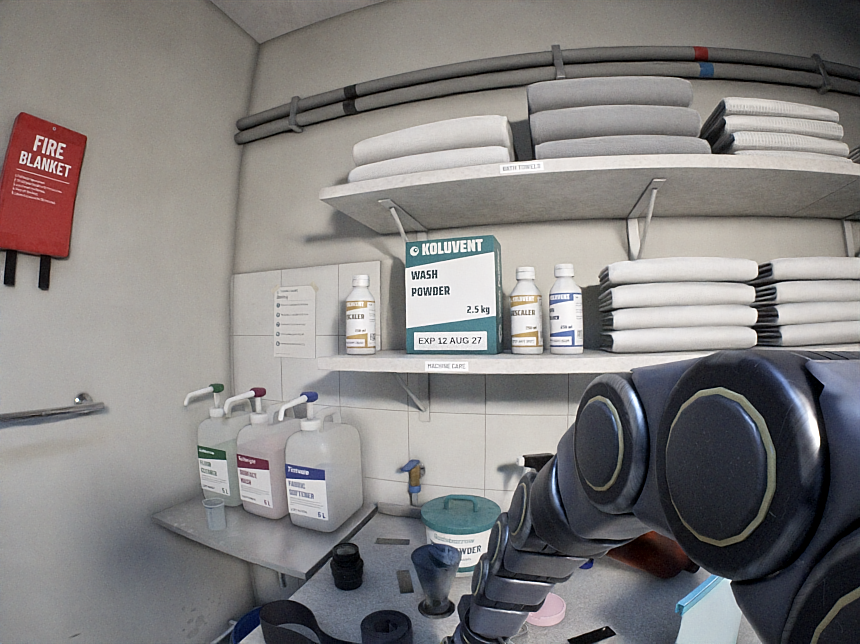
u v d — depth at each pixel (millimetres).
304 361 1095
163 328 936
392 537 829
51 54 539
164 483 887
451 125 729
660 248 841
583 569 651
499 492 919
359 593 609
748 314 584
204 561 968
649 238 849
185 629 830
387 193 732
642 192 690
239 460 913
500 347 805
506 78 918
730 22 768
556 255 915
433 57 1031
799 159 485
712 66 752
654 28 841
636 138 624
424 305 810
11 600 405
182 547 902
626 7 864
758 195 631
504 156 692
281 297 1126
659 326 641
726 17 771
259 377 1143
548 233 923
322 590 611
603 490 112
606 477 109
